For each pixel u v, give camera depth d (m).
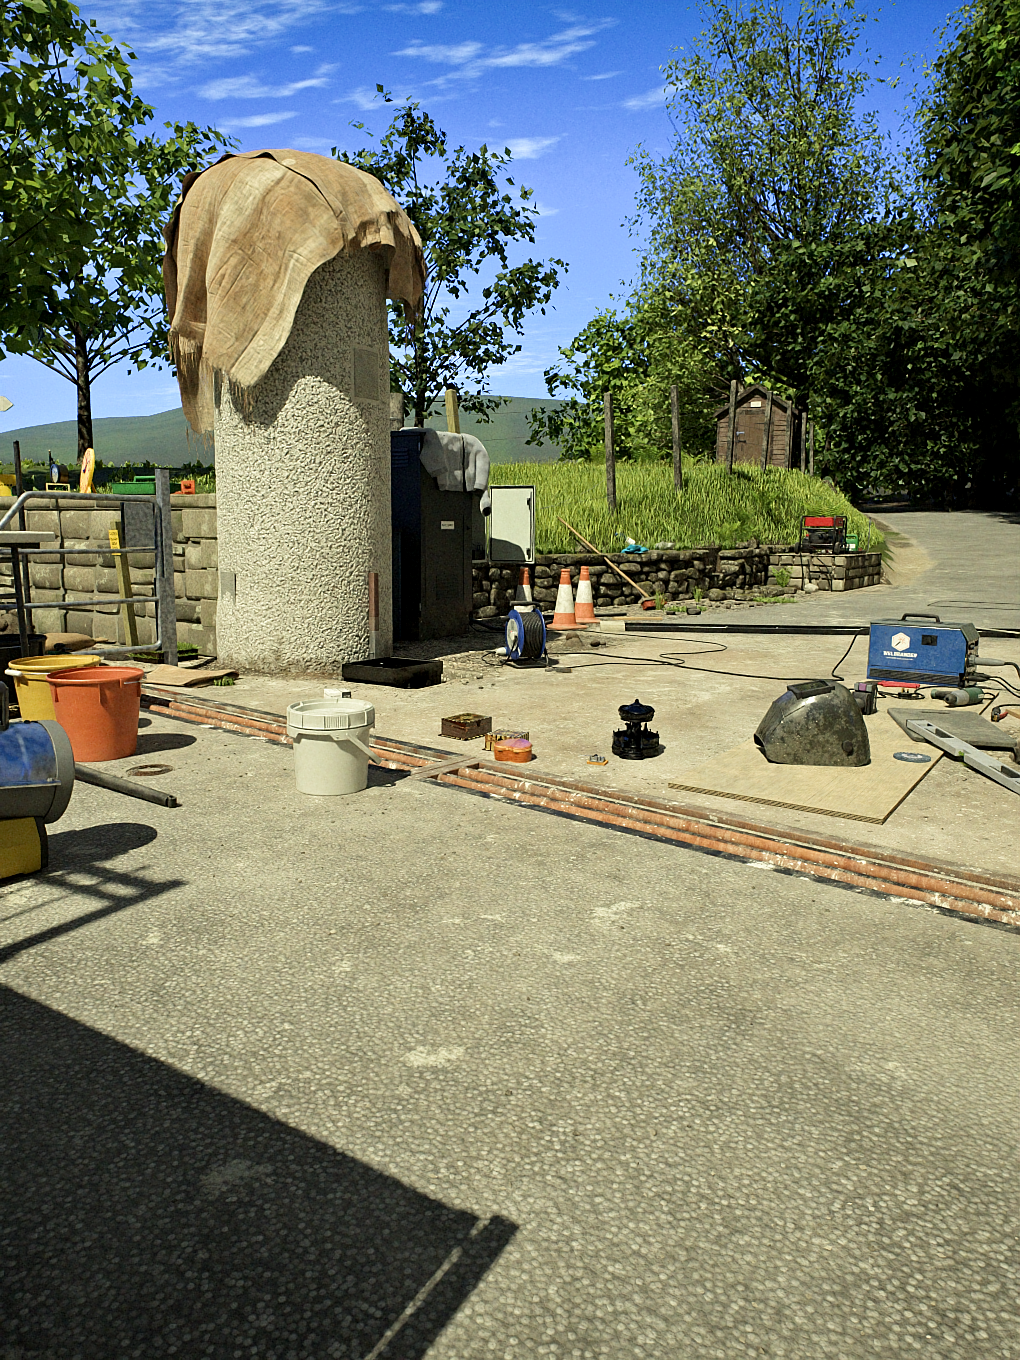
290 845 2.310
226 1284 0.989
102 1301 0.970
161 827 2.442
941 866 2.219
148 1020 1.500
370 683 4.724
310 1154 1.185
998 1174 1.169
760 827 2.503
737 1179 1.148
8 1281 0.997
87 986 1.609
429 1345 0.918
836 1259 1.030
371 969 1.670
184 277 4.652
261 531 4.814
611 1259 1.023
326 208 4.458
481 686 4.553
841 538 12.323
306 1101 1.292
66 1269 1.011
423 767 3.066
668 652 5.951
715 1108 1.285
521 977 1.644
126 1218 1.081
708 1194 1.122
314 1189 1.125
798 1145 1.212
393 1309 0.958
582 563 9.187
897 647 4.767
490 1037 1.453
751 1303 0.971
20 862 2.071
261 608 4.868
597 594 9.324
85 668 3.288
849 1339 0.933
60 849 2.277
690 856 2.256
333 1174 1.150
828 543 12.181
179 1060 1.389
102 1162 1.173
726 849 2.357
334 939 1.789
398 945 1.765
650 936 1.813
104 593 6.072
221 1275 1.000
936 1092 1.331
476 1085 1.330
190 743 3.375
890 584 13.386
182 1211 1.091
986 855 2.292
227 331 4.523
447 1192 1.120
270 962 1.695
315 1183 1.135
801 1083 1.345
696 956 1.732
